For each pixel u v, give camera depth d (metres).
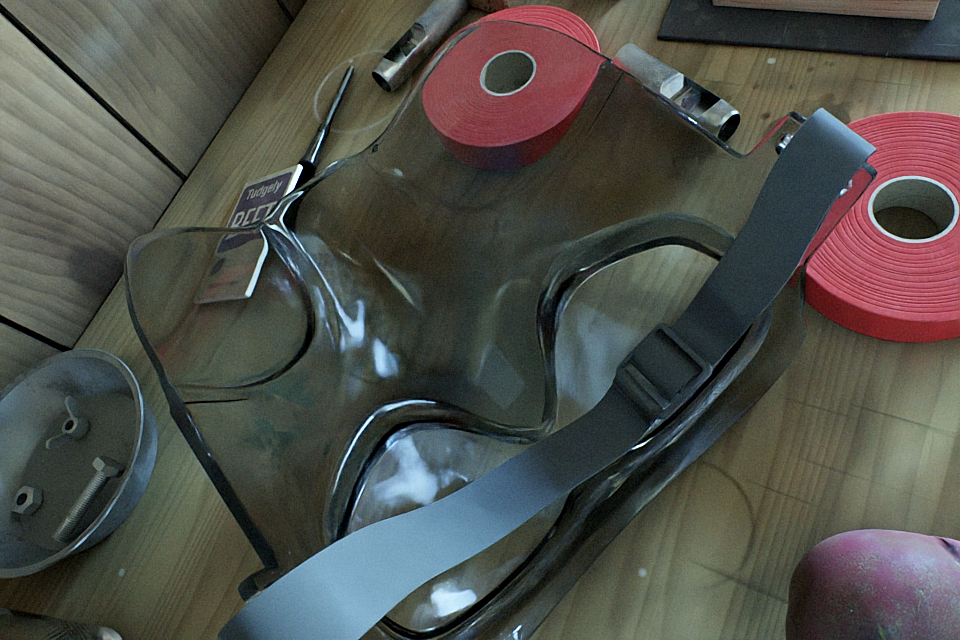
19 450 0.472
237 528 0.410
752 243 0.279
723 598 0.322
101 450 0.461
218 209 0.535
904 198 0.372
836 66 0.432
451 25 0.539
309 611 0.191
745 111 0.436
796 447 0.342
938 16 0.422
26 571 0.396
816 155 0.262
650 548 0.340
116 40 0.483
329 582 0.200
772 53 0.450
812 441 0.341
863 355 0.352
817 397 0.349
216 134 0.579
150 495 0.438
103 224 0.512
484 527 0.263
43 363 0.465
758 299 0.279
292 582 0.195
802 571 0.270
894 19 0.430
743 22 0.463
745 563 0.326
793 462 0.339
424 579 0.222
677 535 0.340
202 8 0.535
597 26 0.505
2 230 0.451
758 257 0.278
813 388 0.351
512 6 0.527
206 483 0.430
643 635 0.325
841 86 0.424
